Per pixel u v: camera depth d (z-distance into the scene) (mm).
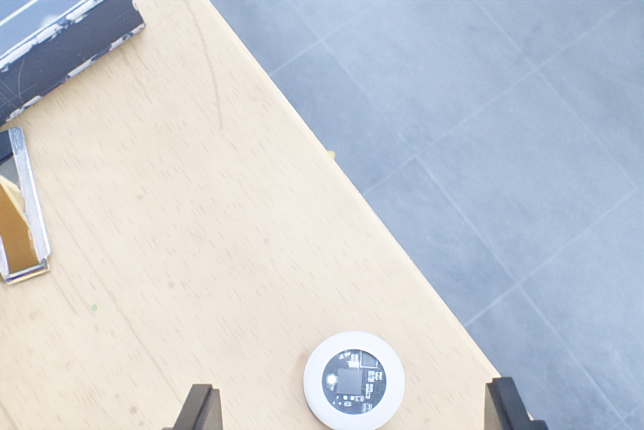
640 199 1063
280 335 254
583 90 1106
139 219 265
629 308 1026
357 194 266
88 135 273
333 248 260
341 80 1120
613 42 1124
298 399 248
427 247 1055
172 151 271
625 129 1090
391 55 1127
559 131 1091
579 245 1049
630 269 1039
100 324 256
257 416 247
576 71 1114
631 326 1019
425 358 250
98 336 255
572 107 1100
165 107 275
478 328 1025
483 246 1053
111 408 249
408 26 1139
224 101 275
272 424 247
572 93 1105
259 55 1133
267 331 254
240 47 281
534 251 1049
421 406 247
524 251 1049
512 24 1135
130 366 252
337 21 1144
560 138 1089
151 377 251
